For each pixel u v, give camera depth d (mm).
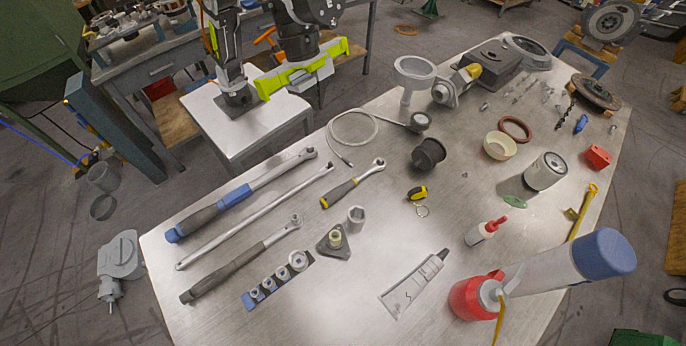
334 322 401
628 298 1054
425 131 651
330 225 503
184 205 1466
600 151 571
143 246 475
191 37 1052
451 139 634
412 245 476
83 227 1367
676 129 1890
